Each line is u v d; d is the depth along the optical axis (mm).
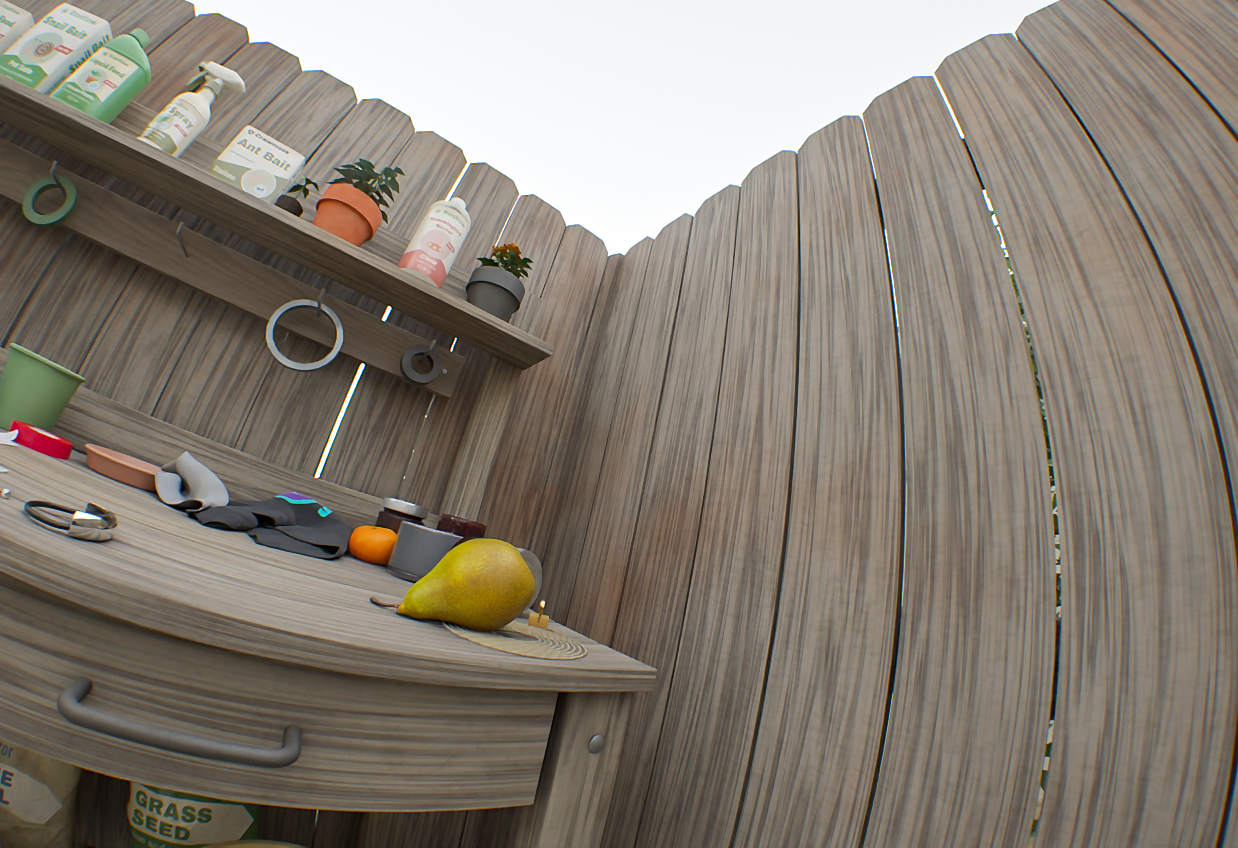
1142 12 267
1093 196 321
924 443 410
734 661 482
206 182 465
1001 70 444
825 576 444
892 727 320
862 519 437
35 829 170
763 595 492
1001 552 313
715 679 491
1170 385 235
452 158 940
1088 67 334
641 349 939
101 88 374
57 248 432
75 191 398
